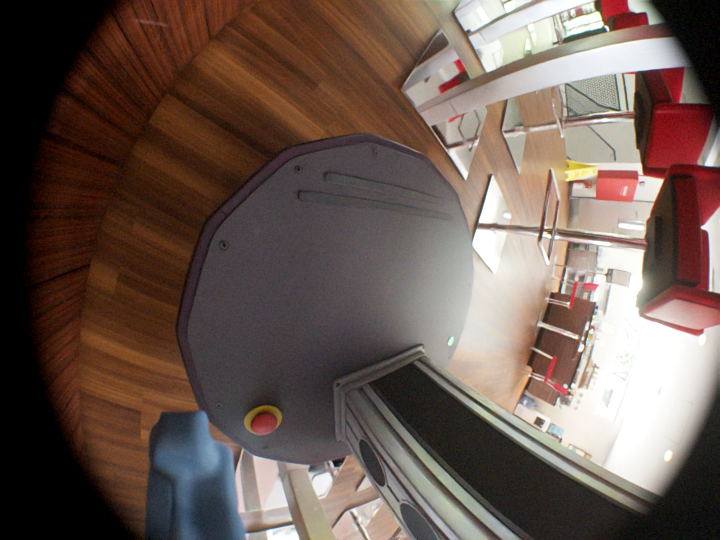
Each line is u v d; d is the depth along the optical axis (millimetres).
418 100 548
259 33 278
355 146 206
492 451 151
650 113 362
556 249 2932
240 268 160
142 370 248
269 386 190
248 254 162
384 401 222
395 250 266
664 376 1584
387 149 231
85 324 171
